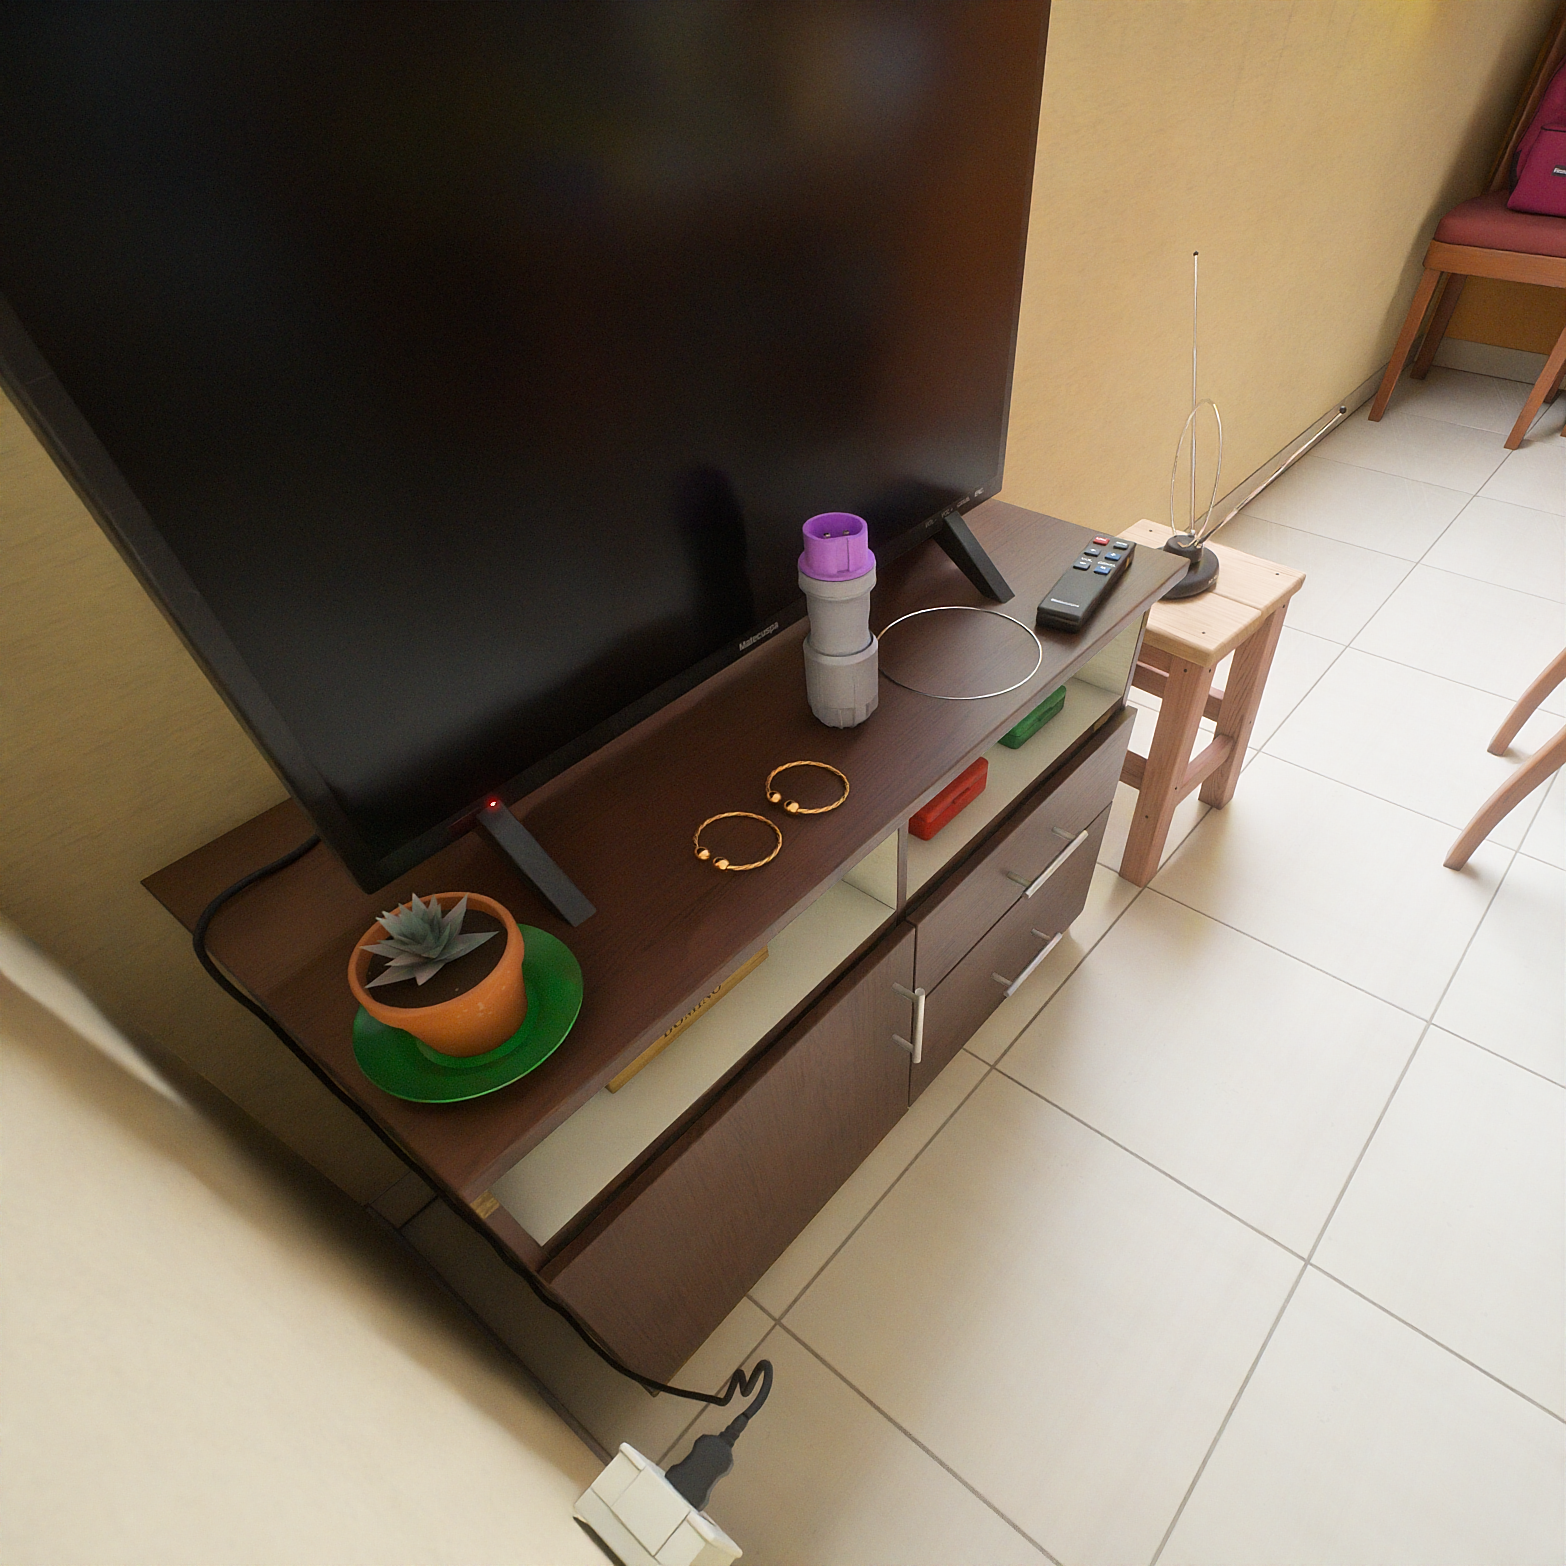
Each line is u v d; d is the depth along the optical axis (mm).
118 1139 364
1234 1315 1026
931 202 634
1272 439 2228
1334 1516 900
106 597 581
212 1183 443
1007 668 793
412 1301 703
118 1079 468
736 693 779
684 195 492
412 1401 406
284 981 586
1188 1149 1159
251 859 661
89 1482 151
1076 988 1329
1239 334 1761
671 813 681
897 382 700
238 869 654
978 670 792
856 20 520
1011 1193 1127
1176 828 1543
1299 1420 956
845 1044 862
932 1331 1023
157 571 392
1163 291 1446
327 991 580
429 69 379
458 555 494
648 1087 726
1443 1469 923
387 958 510
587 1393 990
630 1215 687
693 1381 996
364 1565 215
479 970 503
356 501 440
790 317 589
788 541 693
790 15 488
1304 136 1560
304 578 439
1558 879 1444
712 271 528
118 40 309
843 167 563
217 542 403
